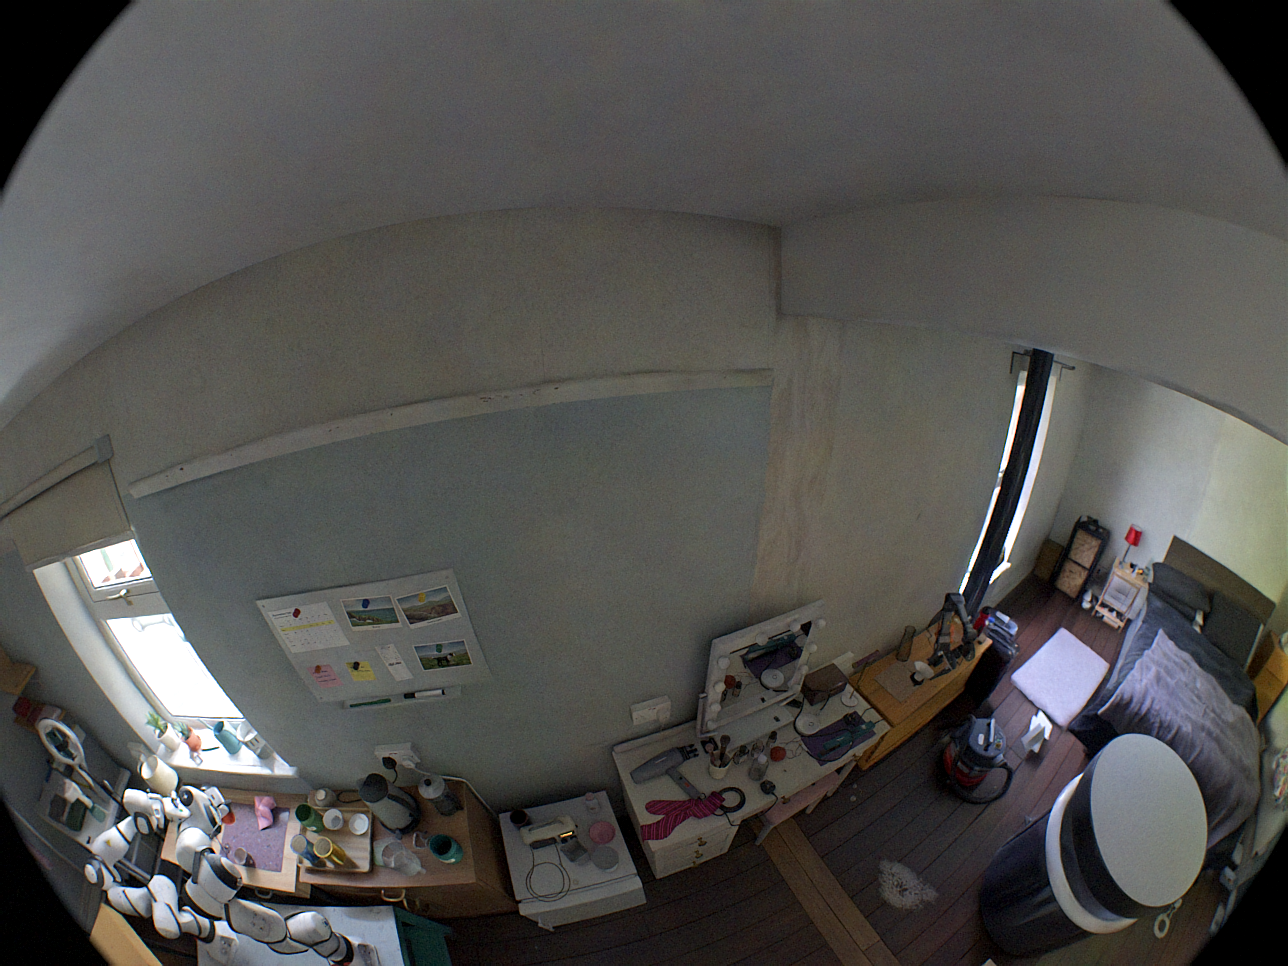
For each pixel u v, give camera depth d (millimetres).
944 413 1353
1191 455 1340
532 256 689
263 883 492
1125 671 1157
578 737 1281
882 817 1450
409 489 775
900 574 1664
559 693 1157
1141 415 1870
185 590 580
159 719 694
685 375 890
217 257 337
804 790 1361
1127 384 1965
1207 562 1058
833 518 1296
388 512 773
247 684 736
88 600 449
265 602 698
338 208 399
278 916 312
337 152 249
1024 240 336
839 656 1736
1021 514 2338
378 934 577
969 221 409
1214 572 968
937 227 469
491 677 1032
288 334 550
